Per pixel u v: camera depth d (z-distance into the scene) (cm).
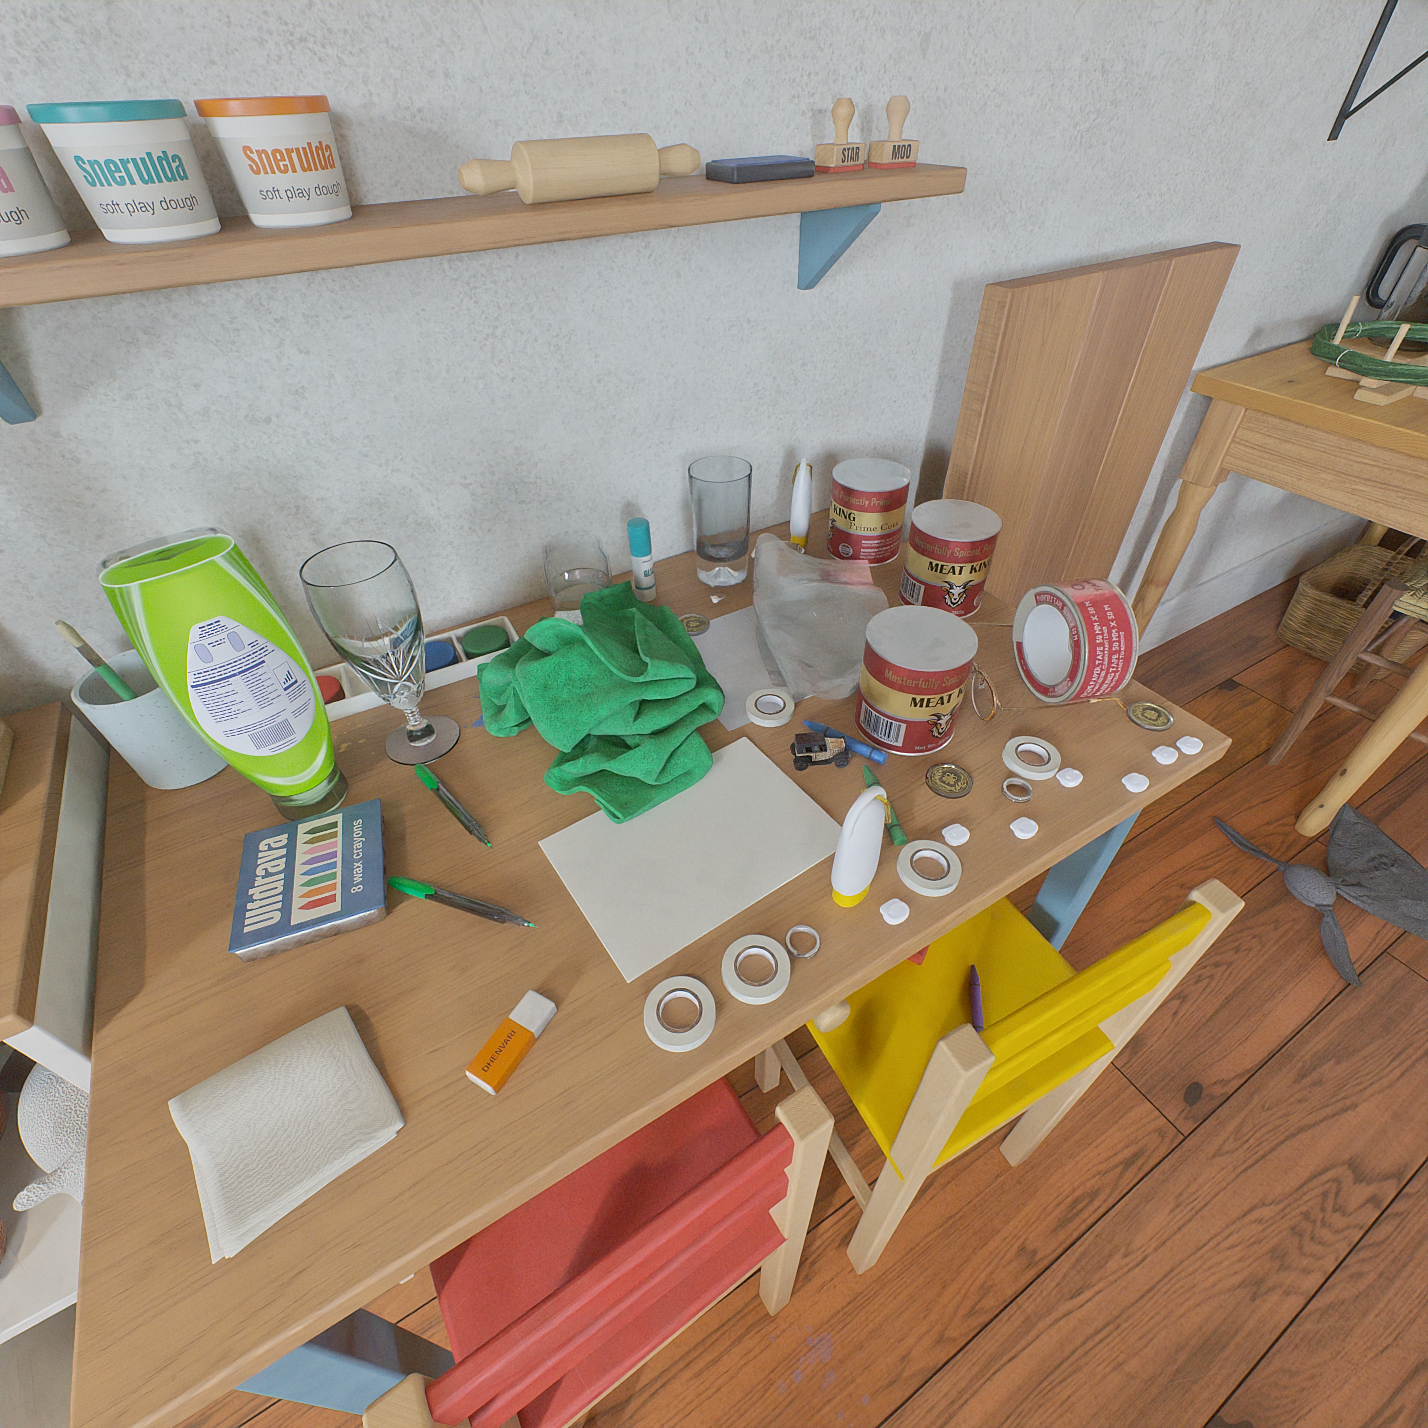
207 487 61.9
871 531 85.6
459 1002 48.0
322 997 48.5
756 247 74.7
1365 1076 109.0
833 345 86.4
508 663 66.7
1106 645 61.3
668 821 59.0
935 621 62.5
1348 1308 88.9
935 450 106.0
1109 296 89.2
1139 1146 102.6
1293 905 131.2
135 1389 34.1
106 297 52.0
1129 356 98.0
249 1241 37.9
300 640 73.6
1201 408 137.4
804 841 57.1
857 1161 102.0
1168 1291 90.5
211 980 49.6
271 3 48.1
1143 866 138.2
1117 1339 87.2
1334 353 112.7
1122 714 67.8
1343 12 98.1
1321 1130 103.7
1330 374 122.5
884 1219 74.3
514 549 80.1
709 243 71.9
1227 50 91.6
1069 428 100.3
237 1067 42.9
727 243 72.9
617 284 69.7
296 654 53.6
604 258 67.7
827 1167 101.5
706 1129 68.0
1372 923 128.1
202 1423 83.4
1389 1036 113.3
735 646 76.9
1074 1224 95.9
